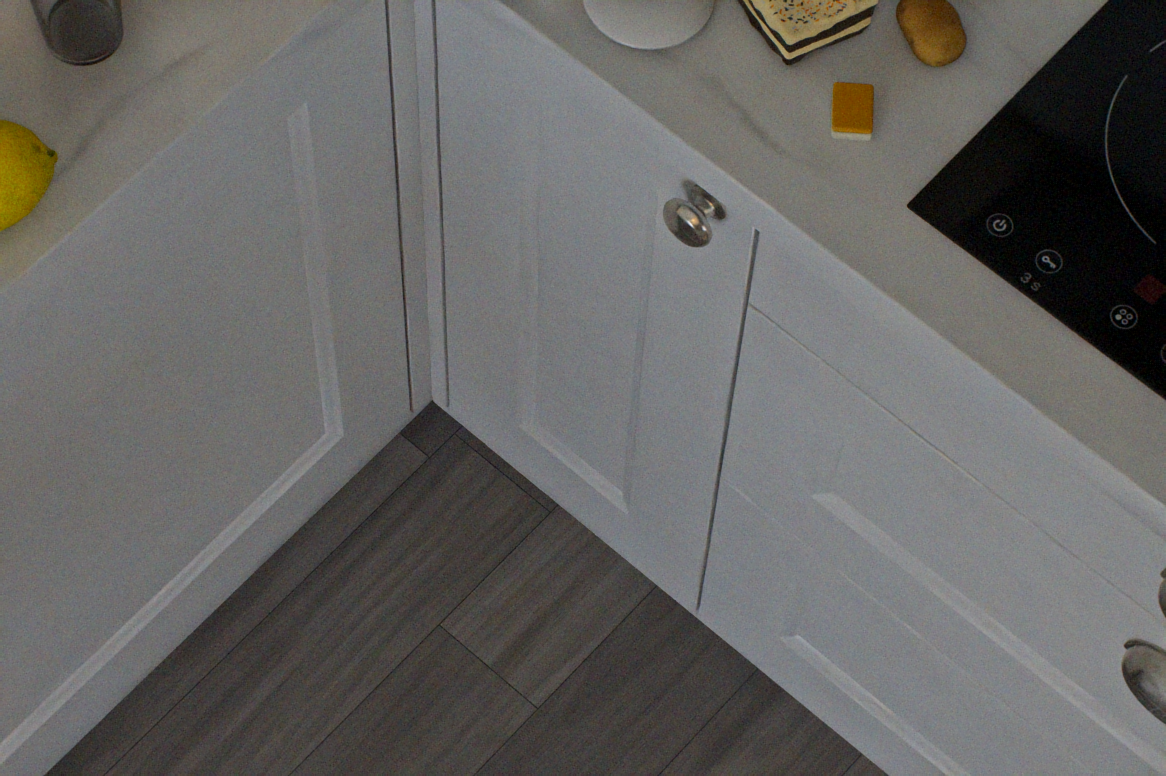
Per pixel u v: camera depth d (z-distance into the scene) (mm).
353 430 2580
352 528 2787
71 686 2454
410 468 2817
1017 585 2105
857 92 1925
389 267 2404
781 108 1935
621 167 2084
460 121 2203
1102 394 1843
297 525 2775
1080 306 1866
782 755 2691
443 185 2314
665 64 1949
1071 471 1905
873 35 1963
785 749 2694
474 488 2808
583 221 2195
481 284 2404
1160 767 2136
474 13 2007
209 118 1934
